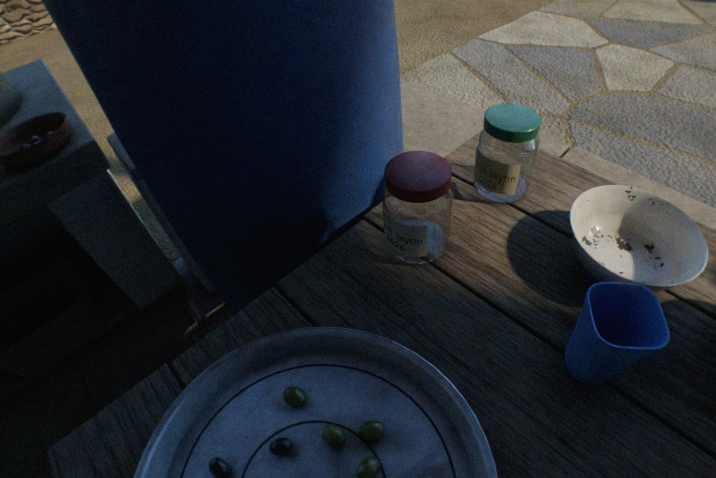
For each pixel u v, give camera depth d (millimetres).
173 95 395
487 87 2338
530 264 452
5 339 1266
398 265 473
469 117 977
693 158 1701
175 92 393
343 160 523
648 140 1833
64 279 1392
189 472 321
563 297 415
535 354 374
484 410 342
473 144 629
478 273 452
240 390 375
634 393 331
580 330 317
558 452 307
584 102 2139
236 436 343
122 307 1378
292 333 389
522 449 313
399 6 3725
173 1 326
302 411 356
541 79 2373
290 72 407
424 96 1075
